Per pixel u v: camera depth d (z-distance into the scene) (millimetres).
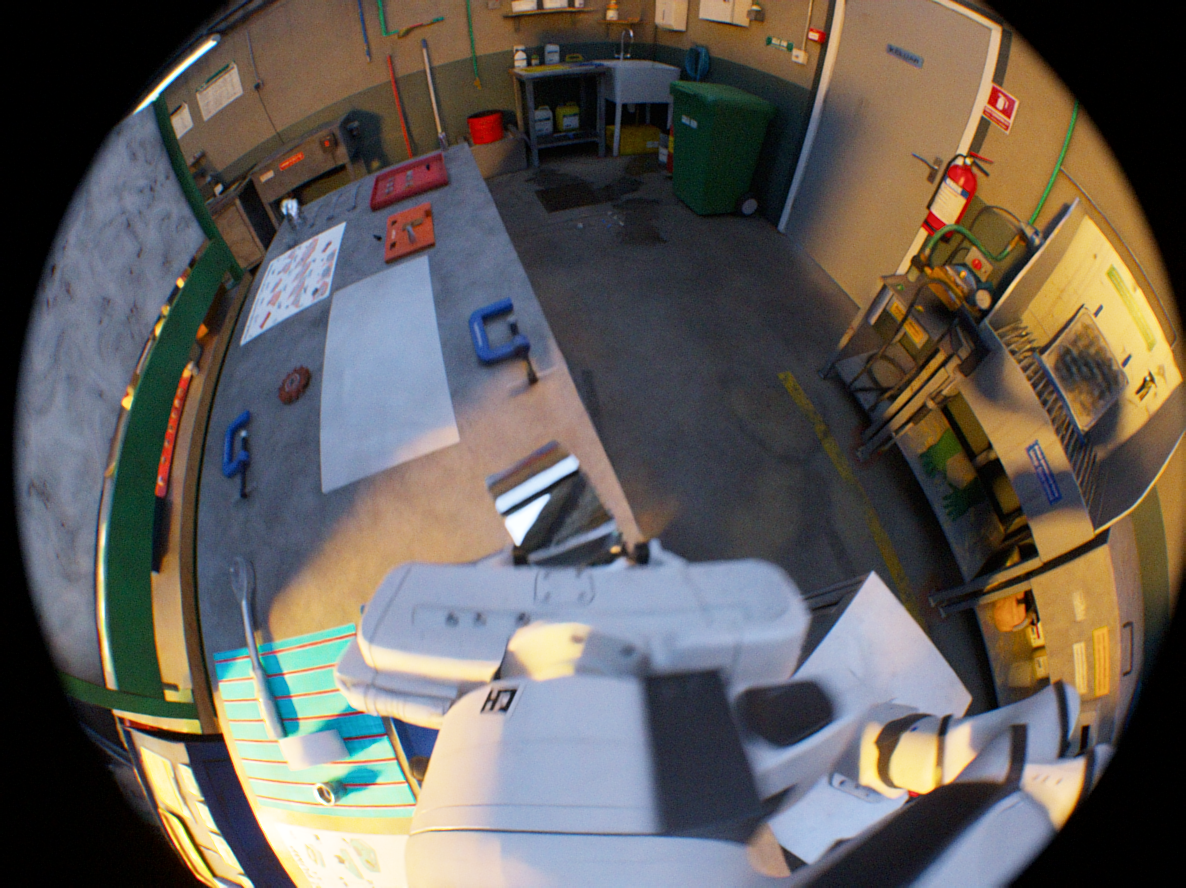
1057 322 676
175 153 257
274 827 201
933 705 432
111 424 251
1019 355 764
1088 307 482
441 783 62
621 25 1839
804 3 800
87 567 139
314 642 352
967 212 918
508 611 156
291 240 740
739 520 1324
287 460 462
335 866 196
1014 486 718
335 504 436
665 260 1954
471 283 615
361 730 310
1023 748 114
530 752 66
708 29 1518
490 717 78
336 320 588
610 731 73
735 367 1624
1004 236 790
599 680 89
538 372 526
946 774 209
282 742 226
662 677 90
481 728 75
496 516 436
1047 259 491
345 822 243
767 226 2202
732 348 1673
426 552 414
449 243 678
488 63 1900
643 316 1748
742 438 1469
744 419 1508
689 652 124
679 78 2146
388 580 169
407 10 1144
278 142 1584
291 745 227
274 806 222
